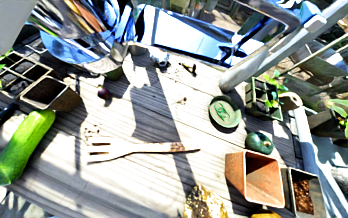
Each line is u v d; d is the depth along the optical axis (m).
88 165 0.208
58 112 0.240
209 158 0.255
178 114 0.291
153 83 0.321
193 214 0.181
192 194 0.204
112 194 0.196
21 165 0.175
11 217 0.609
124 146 0.228
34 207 0.654
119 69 0.286
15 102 0.232
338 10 0.173
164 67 0.356
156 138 0.254
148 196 0.204
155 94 0.305
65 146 0.215
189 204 0.194
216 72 0.390
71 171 0.199
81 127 0.236
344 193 0.260
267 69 0.338
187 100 0.315
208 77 0.371
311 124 0.328
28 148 0.183
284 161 0.284
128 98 0.286
